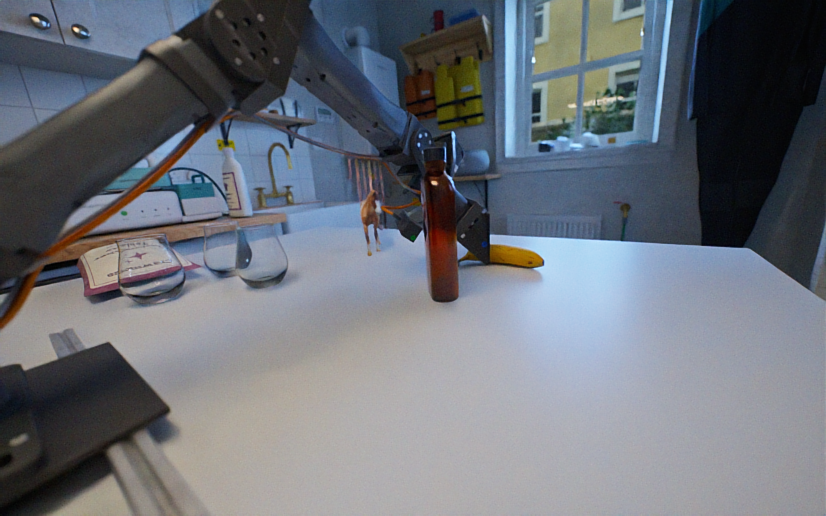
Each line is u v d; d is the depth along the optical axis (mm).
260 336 357
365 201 760
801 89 1254
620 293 405
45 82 1084
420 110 2437
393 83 2286
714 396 220
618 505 154
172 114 240
